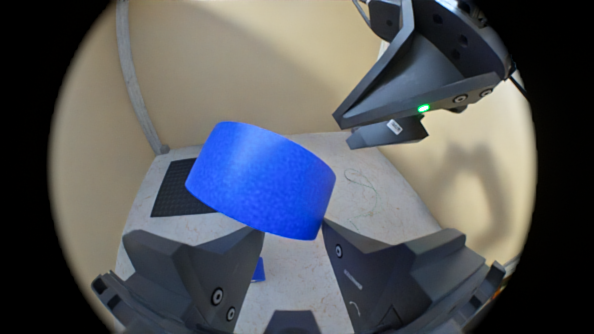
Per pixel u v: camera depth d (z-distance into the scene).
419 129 0.103
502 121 0.132
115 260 0.196
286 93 0.603
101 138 0.222
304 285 0.286
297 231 0.075
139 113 0.411
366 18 0.102
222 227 0.377
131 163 0.382
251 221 0.065
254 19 0.360
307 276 0.303
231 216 0.064
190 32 0.320
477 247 0.208
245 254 0.064
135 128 0.405
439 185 0.405
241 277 0.058
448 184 0.365
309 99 0.649
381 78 0.057
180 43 0.332
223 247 0.052
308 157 0.080
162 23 0.246
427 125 0.431
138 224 0.316
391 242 0.366
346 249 0.060
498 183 0.165
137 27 0.199
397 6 0.057
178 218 0.371
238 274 0.055
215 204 0.065
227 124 0.082
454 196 0.338
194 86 0.467
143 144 0.465
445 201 0.376
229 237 0.063
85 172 0.155
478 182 0.243
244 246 0.064
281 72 0.533
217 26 0.341
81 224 0.110
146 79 0.359
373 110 0.058
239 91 0.543
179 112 0.513
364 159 0.660
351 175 0.574
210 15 0.302
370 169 0.611
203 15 0.293
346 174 0.576
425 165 0.467
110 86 0.222
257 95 0.577
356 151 0.703
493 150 0.181
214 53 0.408
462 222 0.293
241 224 0.393
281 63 0.506
